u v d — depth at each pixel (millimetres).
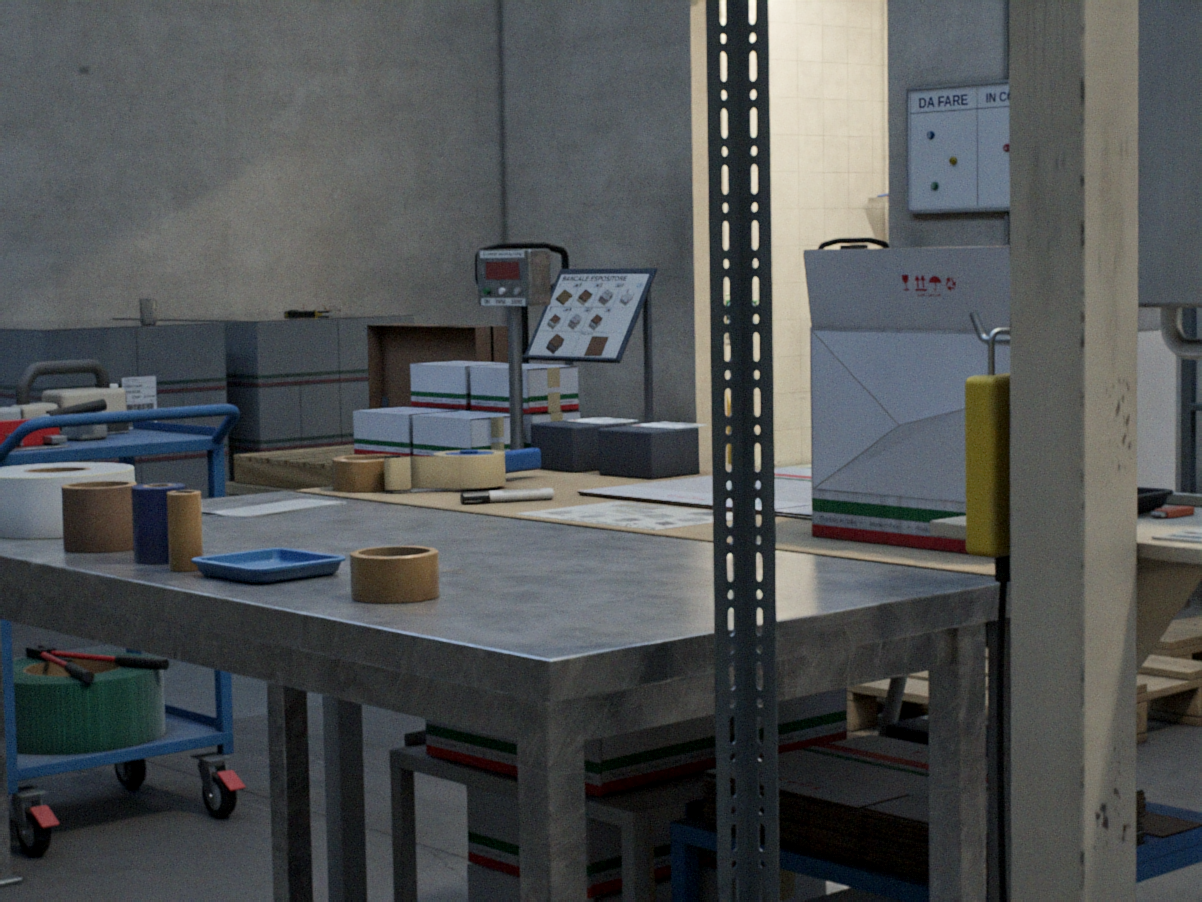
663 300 10888
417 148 11353
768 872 2101
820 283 2774
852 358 2751
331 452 7693
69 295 10144
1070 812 1986
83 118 10141
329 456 7537
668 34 10730
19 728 4780
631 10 10910
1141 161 2286
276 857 3470
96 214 10209
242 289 10731
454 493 3411
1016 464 2003
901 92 9686
